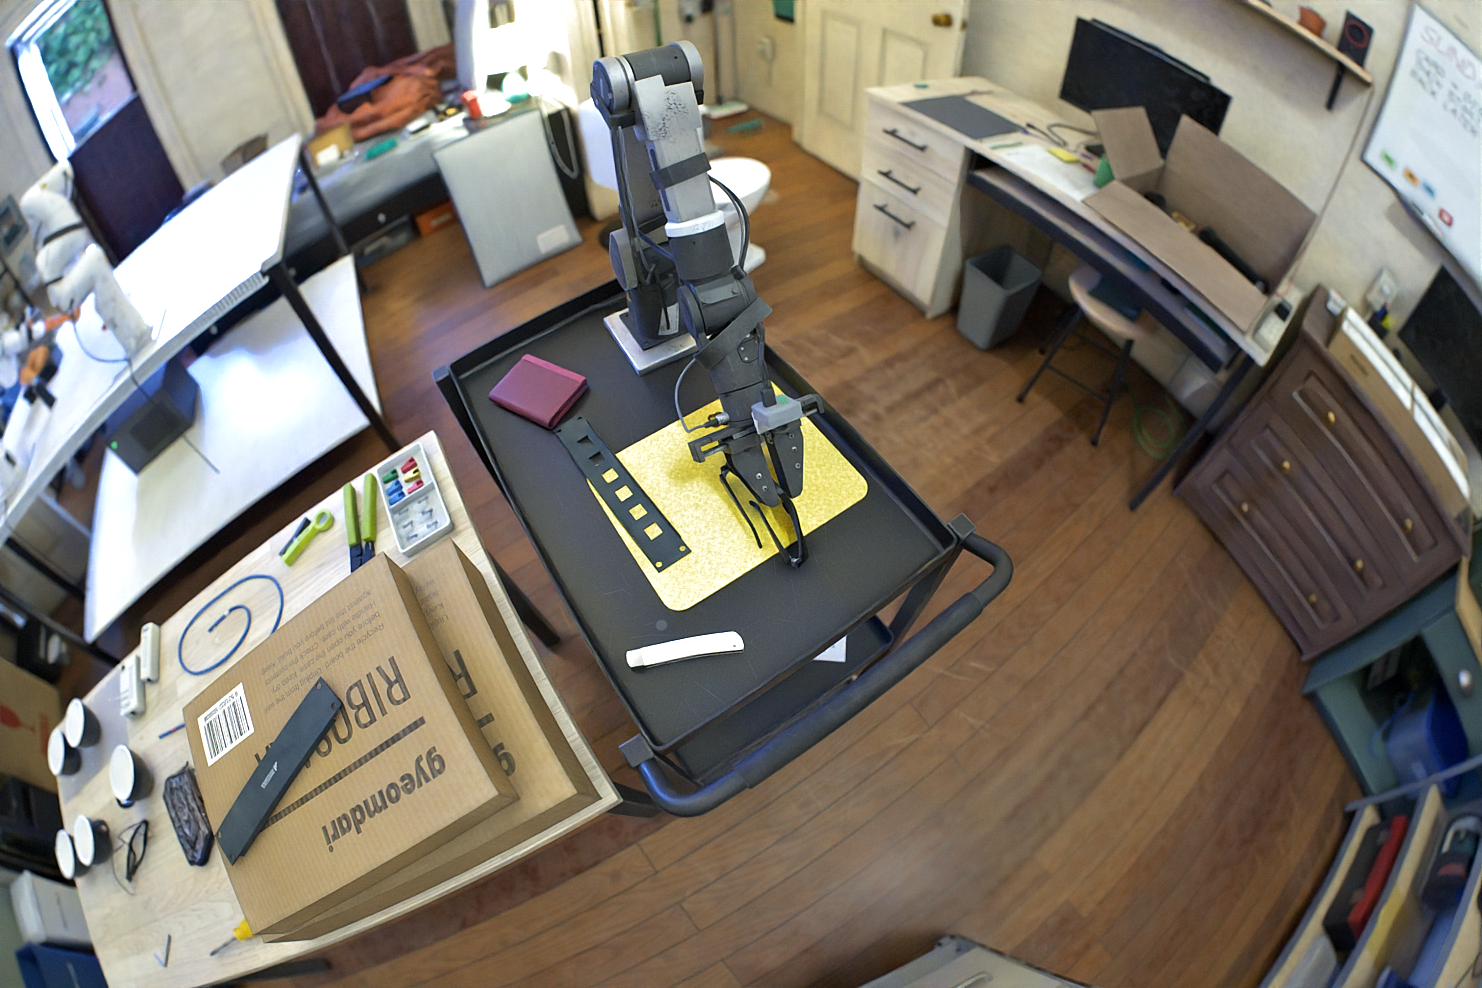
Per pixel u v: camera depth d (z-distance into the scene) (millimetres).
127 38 1041
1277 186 845
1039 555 1500
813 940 1042
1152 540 1502
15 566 1123
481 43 1867
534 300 2106
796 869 1133
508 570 1531
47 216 464
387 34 2497
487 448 709
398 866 423
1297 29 531
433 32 2550
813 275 2112
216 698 461
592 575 653
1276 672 1234
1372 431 804
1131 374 1851
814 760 1264
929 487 1623
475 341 2008
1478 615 509
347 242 2141
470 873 520
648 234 671
